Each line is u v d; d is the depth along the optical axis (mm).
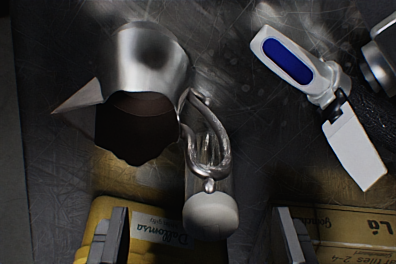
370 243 385
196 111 338
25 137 357
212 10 284
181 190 399
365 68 275
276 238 200
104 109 292
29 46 302
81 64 311
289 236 188
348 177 386
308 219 394
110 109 303
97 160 374
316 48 302
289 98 330
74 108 246
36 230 439
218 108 336
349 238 386
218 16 286
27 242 675
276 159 372
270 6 282
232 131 352
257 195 403
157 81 253
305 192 400
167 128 292
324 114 283
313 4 281
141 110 319
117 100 314
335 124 274
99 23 290
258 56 287
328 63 296
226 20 288
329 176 386
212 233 311
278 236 196
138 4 281
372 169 248
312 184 392
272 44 280
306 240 192
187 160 255
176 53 276
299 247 182
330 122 278
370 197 404
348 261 399
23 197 727
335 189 397
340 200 407
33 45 301
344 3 280
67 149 365
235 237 445
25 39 298
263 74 316
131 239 374
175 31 294
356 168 257
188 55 306
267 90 325
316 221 393
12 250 661
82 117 263
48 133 354
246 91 326
